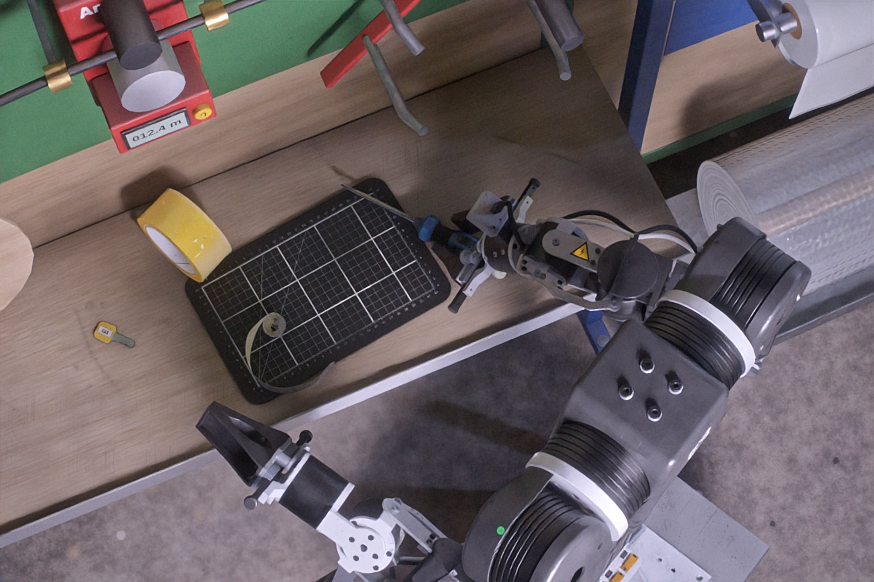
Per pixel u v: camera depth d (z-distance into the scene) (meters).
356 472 2.599
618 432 1.334
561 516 1.327
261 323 1.838
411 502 2.578
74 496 1.770
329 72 1.697
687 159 2.791
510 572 1.323
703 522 2.074
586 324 2.646
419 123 1.613
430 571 1.486
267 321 1.815
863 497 2.559
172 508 2.583
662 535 2.069
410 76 1.898
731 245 1.406
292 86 1.805
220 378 1.818
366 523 1.488
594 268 1.651
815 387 2.631
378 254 1.866
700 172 2.167
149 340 1.837
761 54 2.256
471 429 2.621
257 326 1.824
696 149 2.798
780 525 2.546
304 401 1.806
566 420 1.379
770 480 2.575
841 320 2.674
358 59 1.674
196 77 1.475
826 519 2.548
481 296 1.847
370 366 1.819
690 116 2.352
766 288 1.392
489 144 1.919
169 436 1.794
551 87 1.946
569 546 1.302
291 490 1.497
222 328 1.837
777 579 2.514
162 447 1.790
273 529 2.566
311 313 1.841
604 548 1.355
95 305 1.855
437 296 1.845
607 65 2.087
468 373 2.656
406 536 2.557
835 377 2.637
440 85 1.949
